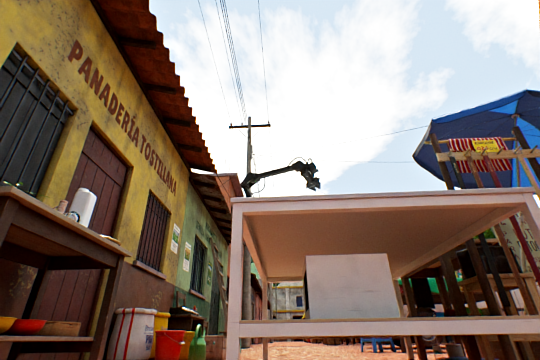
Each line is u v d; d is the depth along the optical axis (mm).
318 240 1865
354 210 1319
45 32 2304
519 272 1843
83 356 2664
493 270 1708
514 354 1558
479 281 1757
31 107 2234
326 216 1503
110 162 3251
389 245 1984
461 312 2024
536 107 2878
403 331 1060
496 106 2415
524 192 1281
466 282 1955
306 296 1425
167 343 2808
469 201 1279
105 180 3145
